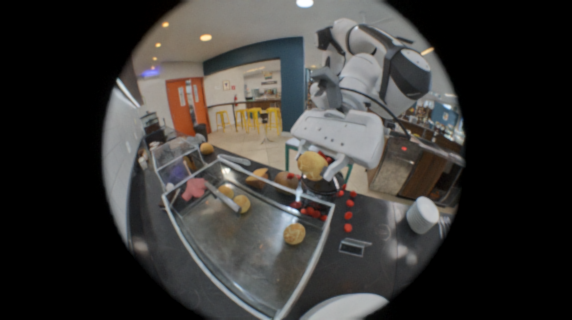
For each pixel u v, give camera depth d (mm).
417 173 930
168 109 2254
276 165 2181
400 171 1093
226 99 4402
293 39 2104
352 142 158
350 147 157
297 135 259
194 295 95
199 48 1823
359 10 696
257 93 8241
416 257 116
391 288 84
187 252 194
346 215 301
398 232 215
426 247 118
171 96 2257
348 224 279
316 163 190
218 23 1108
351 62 193
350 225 275
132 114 742
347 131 172
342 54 399
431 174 790
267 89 7695
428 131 963
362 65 176
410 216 227
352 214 319
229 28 1379
